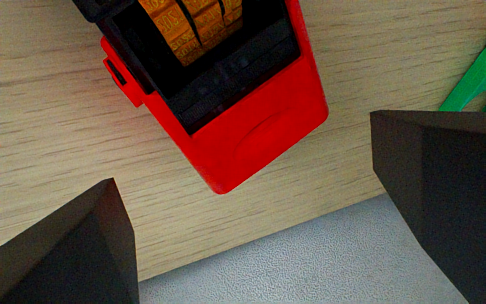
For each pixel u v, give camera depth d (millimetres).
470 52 300
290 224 317
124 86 148
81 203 57
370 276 340
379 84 270
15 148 175
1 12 144
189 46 152
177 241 263
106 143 196
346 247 357
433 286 343
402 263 355
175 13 139
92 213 53
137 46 146
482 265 53
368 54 248
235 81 159
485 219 50
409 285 340
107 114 187
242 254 335
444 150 53
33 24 151
